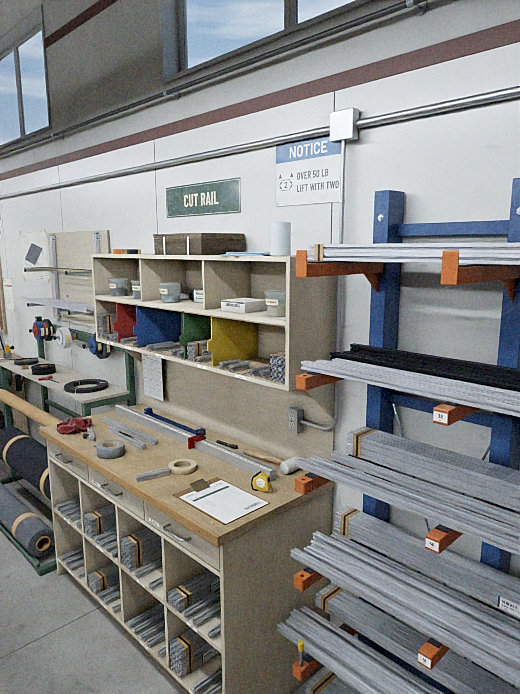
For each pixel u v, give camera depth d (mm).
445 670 1684
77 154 3455
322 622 1939
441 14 1637
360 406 2058
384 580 1614
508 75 1517
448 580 1664
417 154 1750
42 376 3611
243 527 1839
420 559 1719
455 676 1660
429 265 1771
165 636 2178
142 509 2172
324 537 1853
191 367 2820
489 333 1656
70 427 2724
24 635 2540
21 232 4325
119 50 2950
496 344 1644
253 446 2536
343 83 1919
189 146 2608
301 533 2099
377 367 1567
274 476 2190
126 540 2358
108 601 2593
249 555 1896
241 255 2033
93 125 3268
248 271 2377
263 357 2401
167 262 2656
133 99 2915
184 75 2568
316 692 2018
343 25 1807
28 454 3555
